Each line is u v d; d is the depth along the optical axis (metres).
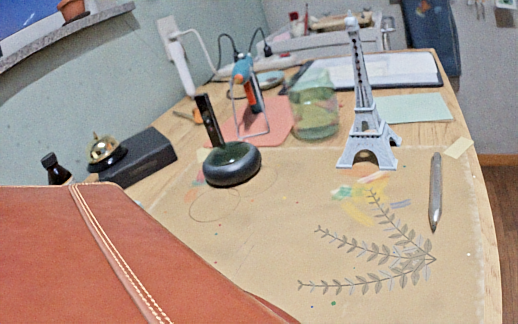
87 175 0.604
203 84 0.898
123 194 0.297
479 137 1.301
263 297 0.258
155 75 0.784
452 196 0.289
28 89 0.464
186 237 0.352
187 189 0.441
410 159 0.361
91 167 0.496
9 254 0.138
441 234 0.256
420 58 0.640
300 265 0.277
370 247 0.271
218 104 0.726
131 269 0.164
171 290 0.153
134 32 0.706
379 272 0.246
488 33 1.007
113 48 0.652
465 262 0.221
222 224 0.356
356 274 0.252
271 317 0.145
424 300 0.209
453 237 0.247
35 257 0.148
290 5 1.314
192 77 0.923
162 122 0.733
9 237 0.157
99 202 0.259
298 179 0.391
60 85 0.534
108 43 0.637
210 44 1.003
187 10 0.887
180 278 0.166
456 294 0.201
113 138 0.511
